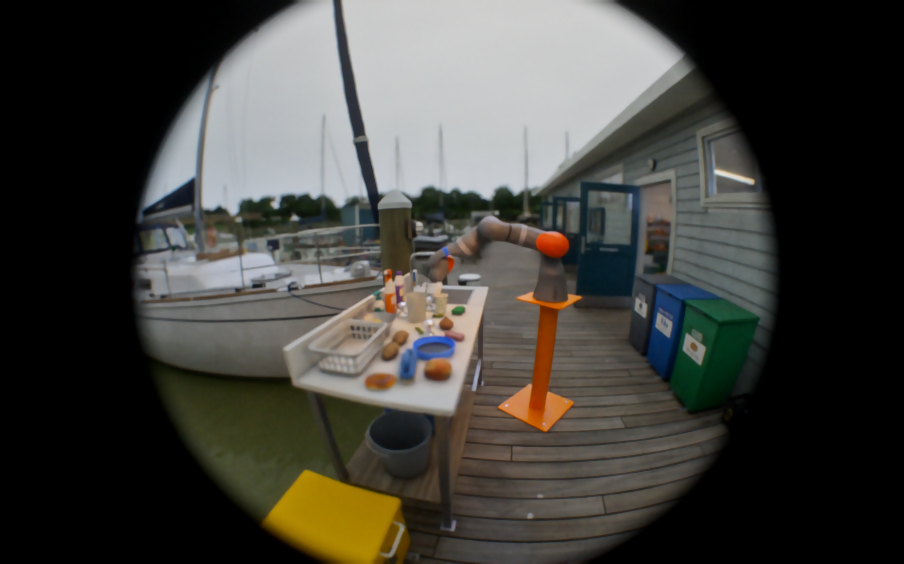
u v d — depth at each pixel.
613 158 4.714
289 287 2.920
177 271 3.038
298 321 2.987
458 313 1.558
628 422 1.637
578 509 1.018
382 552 0.568
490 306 4.520
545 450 1.513
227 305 2.687
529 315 4.054
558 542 0.834
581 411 1.861
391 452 0.967
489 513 1.075
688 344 1.705
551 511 1.040
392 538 0.661
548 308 1.751
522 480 1.288
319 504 0.683
